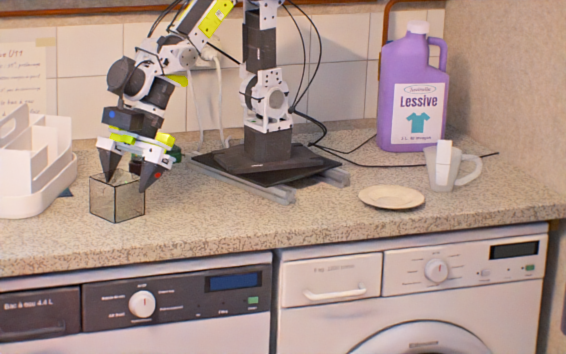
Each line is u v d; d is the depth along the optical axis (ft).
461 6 10.707
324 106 10.849
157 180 9.487
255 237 8.628
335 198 9.281
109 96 10.207
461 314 9.444
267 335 8.959
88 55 10.054
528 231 9.413
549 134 9.636
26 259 8.143
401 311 9.264
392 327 9.312
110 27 10.045
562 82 9.428
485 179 9.765
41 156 9.072
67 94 10.091
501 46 10.172
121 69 8.634
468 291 9.404
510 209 9.233
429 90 10.137
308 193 9.354
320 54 9.625
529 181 9.760
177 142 10.525
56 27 9.906
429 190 9.502
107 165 8.904
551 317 9.797
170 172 9.655
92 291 8.414
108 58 10.113
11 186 8.728
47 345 8.437
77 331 8.463
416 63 10.049
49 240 8.391
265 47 9.175
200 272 8.639
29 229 8.548
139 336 8.637
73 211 8.869
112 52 10.110
